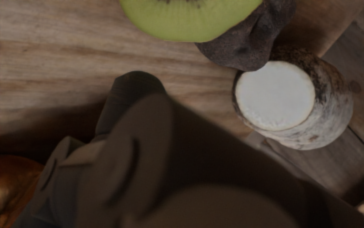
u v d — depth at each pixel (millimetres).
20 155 193
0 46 133
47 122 185
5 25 127
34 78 156
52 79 163
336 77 238
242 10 121
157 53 191
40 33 140
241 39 147
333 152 906
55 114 183
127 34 168
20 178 172
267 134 232
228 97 280
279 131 209
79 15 144
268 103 202
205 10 122
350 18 292
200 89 246
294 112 199
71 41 152
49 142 199
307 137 237
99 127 88
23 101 163
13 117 168
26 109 169
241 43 150
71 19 143
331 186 906
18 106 164
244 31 146
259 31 156
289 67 188
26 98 163
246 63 159
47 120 184
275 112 203
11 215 157
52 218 54
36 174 181
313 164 947
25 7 127
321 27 274
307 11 242
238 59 159
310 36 276
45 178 58
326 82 194
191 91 241
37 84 160
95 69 174
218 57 159
